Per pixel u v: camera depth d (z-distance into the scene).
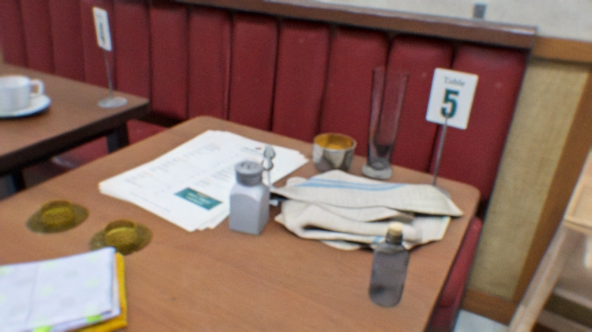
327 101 1.452
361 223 0.648
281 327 0.500
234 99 1.603
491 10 1.227
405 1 1.320
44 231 0.632
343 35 1.361
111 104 1.077
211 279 0.562
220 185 0.766
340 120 1.438
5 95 0.964
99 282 0.512
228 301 0.531
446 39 1.248
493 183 1.300
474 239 1.213
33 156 0.887
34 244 0.606
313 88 1.454
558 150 1.276
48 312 0.472
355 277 0.579
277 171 0.822
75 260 0.546
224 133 0.965
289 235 0.653
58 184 0.747
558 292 0.909
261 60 1.509
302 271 0.584
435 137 1.339
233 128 0.998
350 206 0.701
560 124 1.250
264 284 0.559
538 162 1.312
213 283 0.556
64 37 1.905
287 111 1.517
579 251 1.020
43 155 0.971
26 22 1.987
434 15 1.277
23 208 0.680
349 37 1.353
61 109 1.045
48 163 1.486
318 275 0.579
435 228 0.681
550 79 1.221
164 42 1.673
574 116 1.224
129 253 0.598
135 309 0.513
